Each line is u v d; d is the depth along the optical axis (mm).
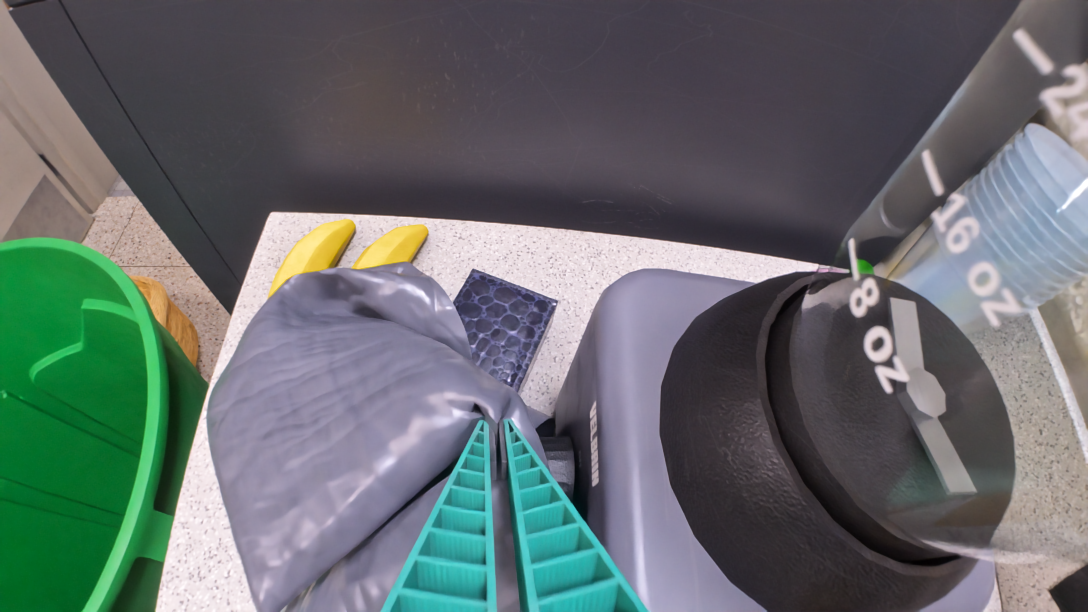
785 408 127
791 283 152
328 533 157
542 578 87
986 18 199
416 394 161
